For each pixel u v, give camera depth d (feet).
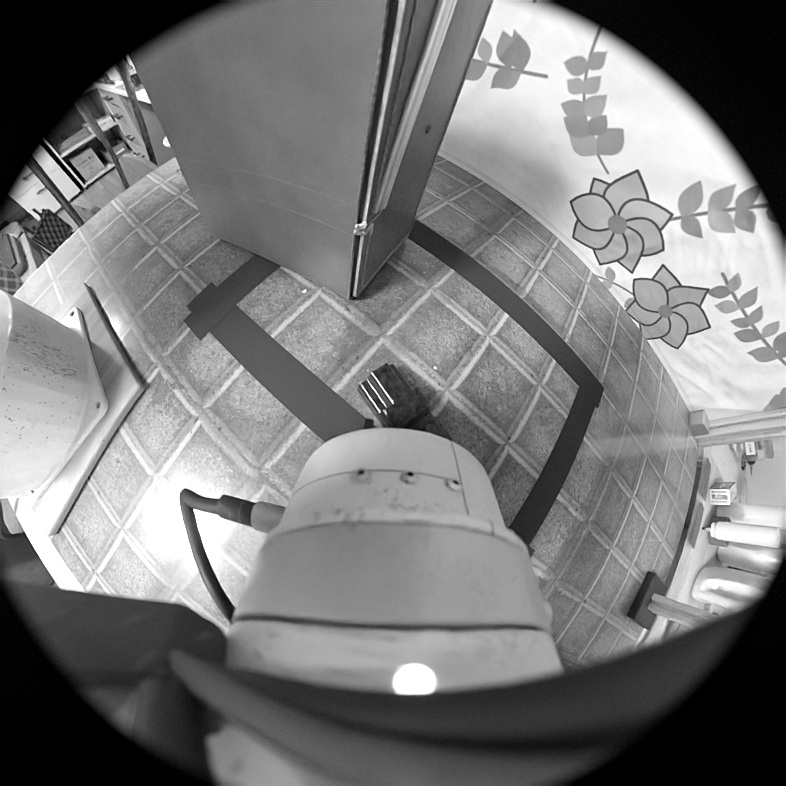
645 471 0.687
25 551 1.218
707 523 1.284
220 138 0.268
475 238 0.753
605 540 0.601
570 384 0.687
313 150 0.263
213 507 0.264
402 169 0.345
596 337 0.760
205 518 0.466
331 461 0.279
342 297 0.627
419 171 0.412
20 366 0.232
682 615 0.405
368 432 0.317
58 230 2.451
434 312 0.657
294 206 0.385
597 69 0.292
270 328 0.582
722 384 0.618
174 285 0.564
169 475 0.470
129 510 0.425
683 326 0.655
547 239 0.837
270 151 0.280
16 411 0.230
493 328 0.678
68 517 0.369
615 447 0.676
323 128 0.225
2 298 0.214
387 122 0.212
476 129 0.674
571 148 0.528
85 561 0.355
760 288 0.344
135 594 0.372
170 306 0.551
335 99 0.183
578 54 0.287
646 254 0.612
